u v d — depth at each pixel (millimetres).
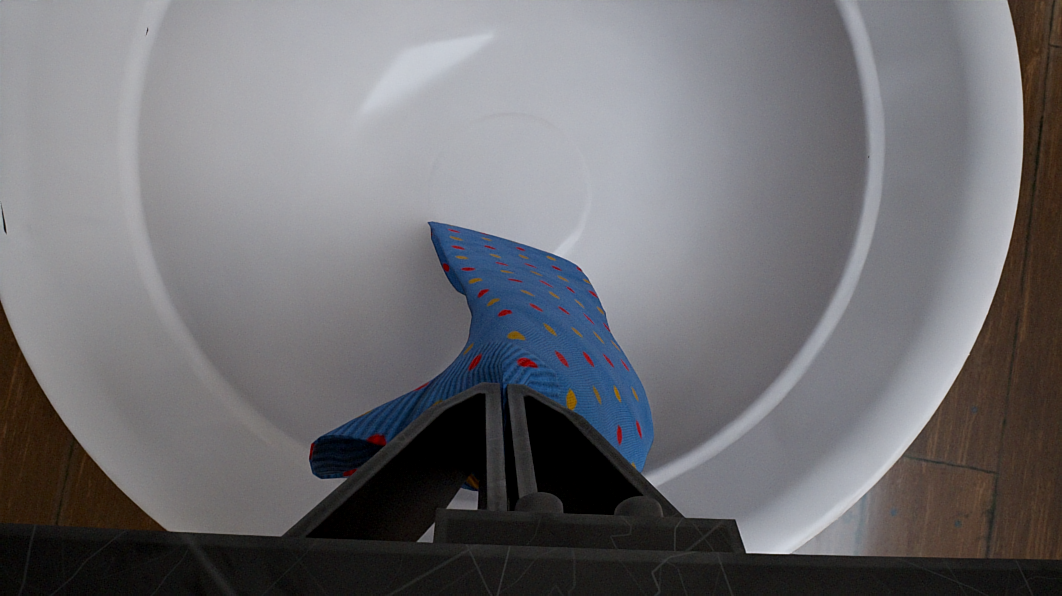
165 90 219
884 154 202
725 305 258
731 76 266
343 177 291
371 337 276
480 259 218
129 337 187
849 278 201
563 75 299
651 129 294
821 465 171
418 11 287
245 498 176
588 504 102
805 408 188
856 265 201
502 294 167
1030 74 301
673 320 273
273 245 264
